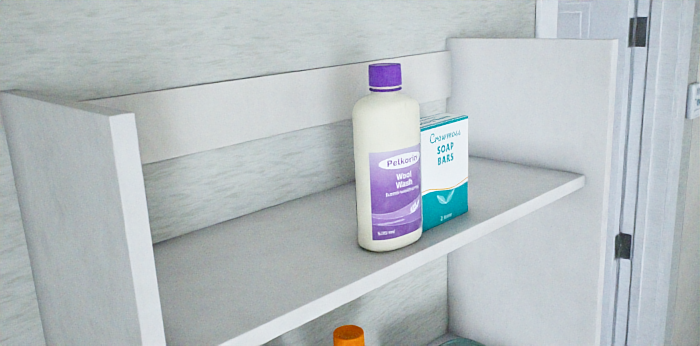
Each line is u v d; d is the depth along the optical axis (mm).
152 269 459
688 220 2164
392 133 654
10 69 611
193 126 745
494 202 833
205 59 759
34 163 564
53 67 639
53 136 510
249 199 837
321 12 875
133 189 439
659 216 1981
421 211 714
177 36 729
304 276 634
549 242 1009
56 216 550
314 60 879
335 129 928
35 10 619
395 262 657
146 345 465
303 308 572
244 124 796
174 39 727
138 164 438
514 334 1099
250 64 805
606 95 890
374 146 652
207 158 782
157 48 714
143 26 698
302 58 864
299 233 754
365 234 684
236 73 793
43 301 642
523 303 1071
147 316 462
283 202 879
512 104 1005
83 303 546
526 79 977
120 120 425
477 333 1162
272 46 825
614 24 1909
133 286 451
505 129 1024
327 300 592
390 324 1091
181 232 772
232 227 787
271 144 849
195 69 751
